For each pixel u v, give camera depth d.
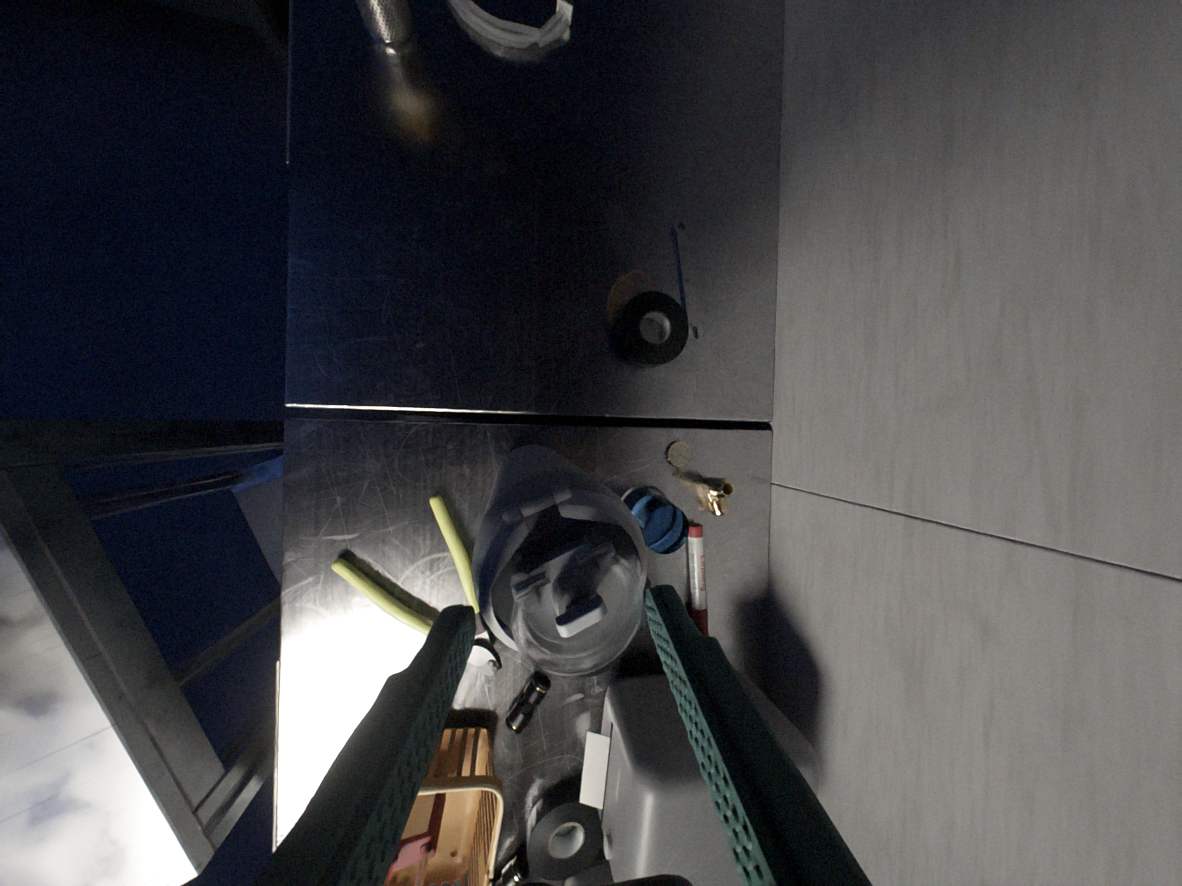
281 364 1.108
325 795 0.070
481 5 0.346
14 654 0.256
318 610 0.319
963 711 0.248
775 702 0.422
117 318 1.011
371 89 0.325
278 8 1.095
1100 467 0.193
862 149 0.331
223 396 1.073
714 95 0.408
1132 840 0.180
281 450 1.110
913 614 0.280
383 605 0.320
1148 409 0.179
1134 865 0.179
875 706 0.307
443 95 0.339
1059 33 0.211
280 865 0.059
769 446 0.432
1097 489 0.194
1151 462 0.177
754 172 0.422
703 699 0.088
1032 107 0.222
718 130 0.410
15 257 0.959
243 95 1.076
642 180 0.389
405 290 0.333
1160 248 0.176
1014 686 0.223
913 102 0.289
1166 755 0.171
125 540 1.022
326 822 0.065
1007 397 0.230
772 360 0.432
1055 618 0.207
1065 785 0.202
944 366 0.264
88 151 0.992
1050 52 0.215
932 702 0.266
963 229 0.254
